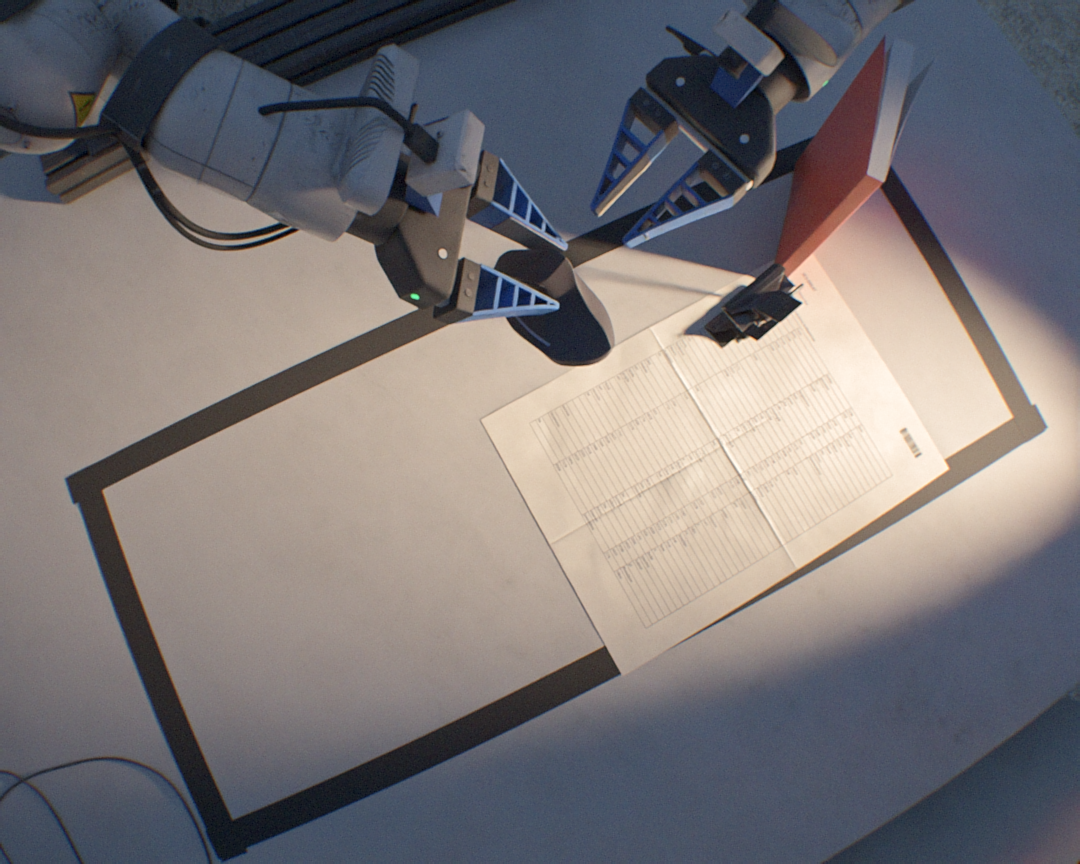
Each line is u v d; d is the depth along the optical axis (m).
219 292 0.658
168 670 0.588
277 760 0.574
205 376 0.641
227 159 0.285
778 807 0.566
